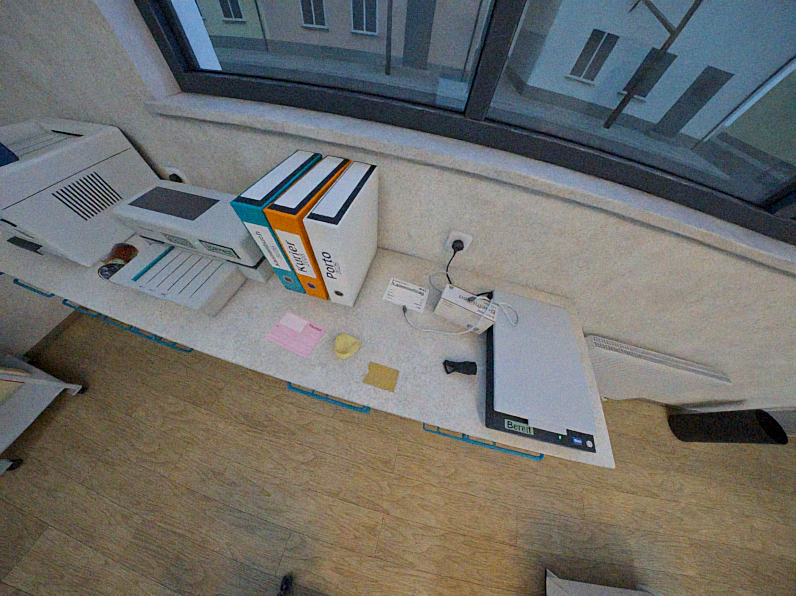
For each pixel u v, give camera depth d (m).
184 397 1.174
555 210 0.517
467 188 0.532
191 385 1.215
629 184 0.490
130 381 1.177
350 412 1.240
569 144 0.467
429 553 0.922
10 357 1.015
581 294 0.733
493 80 0.410
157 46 0.478
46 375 0.999
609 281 0.651
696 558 0.939
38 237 0.489
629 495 1.105
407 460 1.133
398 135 0.493
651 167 0.466
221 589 0.773
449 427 0.484
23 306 1.076
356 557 0.891
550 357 0.550
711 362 0.851
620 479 1.151
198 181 0.744
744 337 0.672
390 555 0.906
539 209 0.526
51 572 0.713
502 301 0.641
